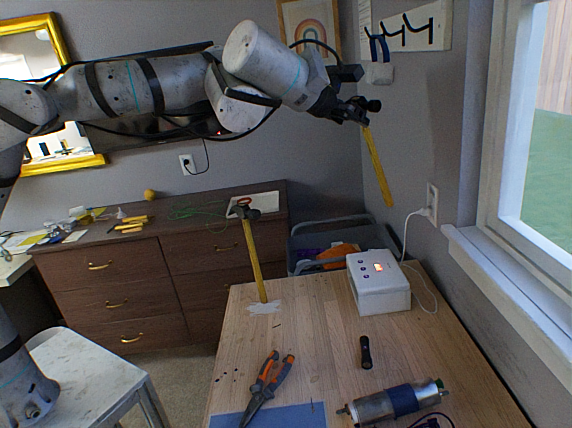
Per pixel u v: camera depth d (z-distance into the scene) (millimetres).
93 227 1762
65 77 678
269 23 1698
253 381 851
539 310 601
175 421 1657
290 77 690
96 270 1682
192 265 1686
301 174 2014
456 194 863
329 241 1581
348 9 1684
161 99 727
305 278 1205
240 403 802
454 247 888
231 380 864
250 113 716
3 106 584
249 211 960
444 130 878
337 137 1933
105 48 1722
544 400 632
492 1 685
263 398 789
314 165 1994
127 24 1683
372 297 968
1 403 792
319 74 693
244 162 1975
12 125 594
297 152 1961
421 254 1193
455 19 747
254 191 1893
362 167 2001
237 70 650
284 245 1656
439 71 858
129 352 1897
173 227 1614
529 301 623
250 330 1013
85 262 1662
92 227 1764
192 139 1848
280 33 1695
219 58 752
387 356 860
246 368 890
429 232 1086
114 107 708
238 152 1951
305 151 1960
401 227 1387
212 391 843
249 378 861
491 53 715
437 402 699
